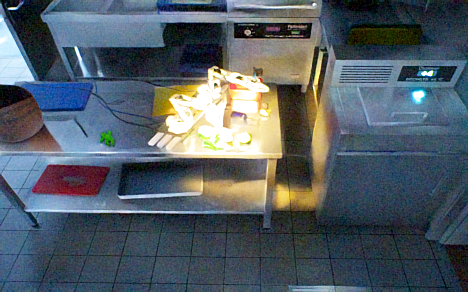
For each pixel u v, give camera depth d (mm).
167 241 2682
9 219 2822
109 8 3408
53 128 2237
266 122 2266
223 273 2508
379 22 3169
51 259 2587
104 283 2463
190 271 2519
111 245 2661
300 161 3229
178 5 3240
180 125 2176
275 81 3751
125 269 2532
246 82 2114
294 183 3056
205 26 4083
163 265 2551
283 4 3139
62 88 2498
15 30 3161
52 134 2200
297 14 3203
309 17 3221
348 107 2210
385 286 2438
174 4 3234
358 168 2220
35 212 2866
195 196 2662
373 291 2415
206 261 2570
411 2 2710
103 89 2512
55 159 2926
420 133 2047
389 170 2230
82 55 4371
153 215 2841
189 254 2608
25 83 2566
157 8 3384
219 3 3224
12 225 2784
